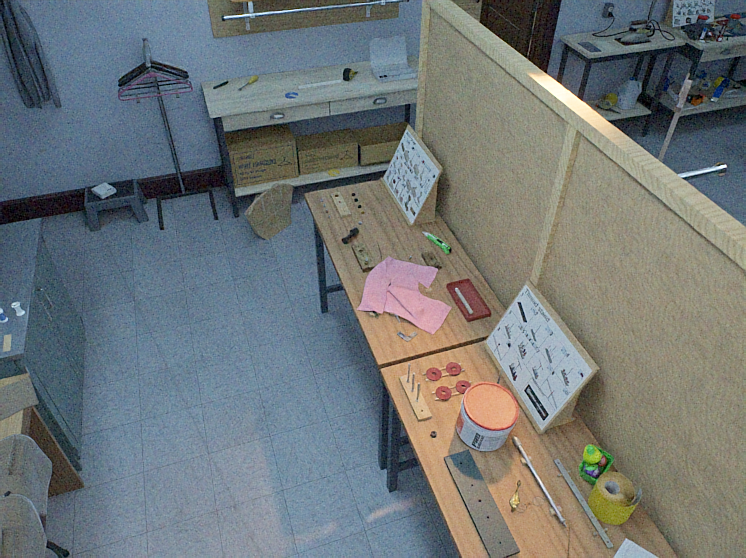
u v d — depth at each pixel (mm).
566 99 1818
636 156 1572
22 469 1964
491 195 2438
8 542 1773
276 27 3980
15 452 1989
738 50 4826
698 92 5400
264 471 2830
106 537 2588
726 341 1423
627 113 5077
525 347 2128
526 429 2040
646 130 5231
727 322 1407
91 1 3543
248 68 4113
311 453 2904
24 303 2447
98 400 3120
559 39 4800
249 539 2589
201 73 4029
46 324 2709
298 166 4382
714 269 1411
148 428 2998
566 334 1974
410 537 2604
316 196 3062
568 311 2066
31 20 3504
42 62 3541
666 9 4959
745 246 1295
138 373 3266
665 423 1700
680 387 1609
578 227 1902
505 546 1727
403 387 2152
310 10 3675
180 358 3337
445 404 2112
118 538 2585
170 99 4072
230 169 4048
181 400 3126
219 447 2922
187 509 2686
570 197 1909
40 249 2860
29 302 2453
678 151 5101
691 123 5480
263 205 3998
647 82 5321
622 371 1842
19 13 3357
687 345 1550
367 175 4761
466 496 1839
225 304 3659
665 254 1556
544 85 1890
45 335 2651
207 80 4073
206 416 3055
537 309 2098
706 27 4725
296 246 4085
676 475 1703
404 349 2301
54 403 2569
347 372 3278
